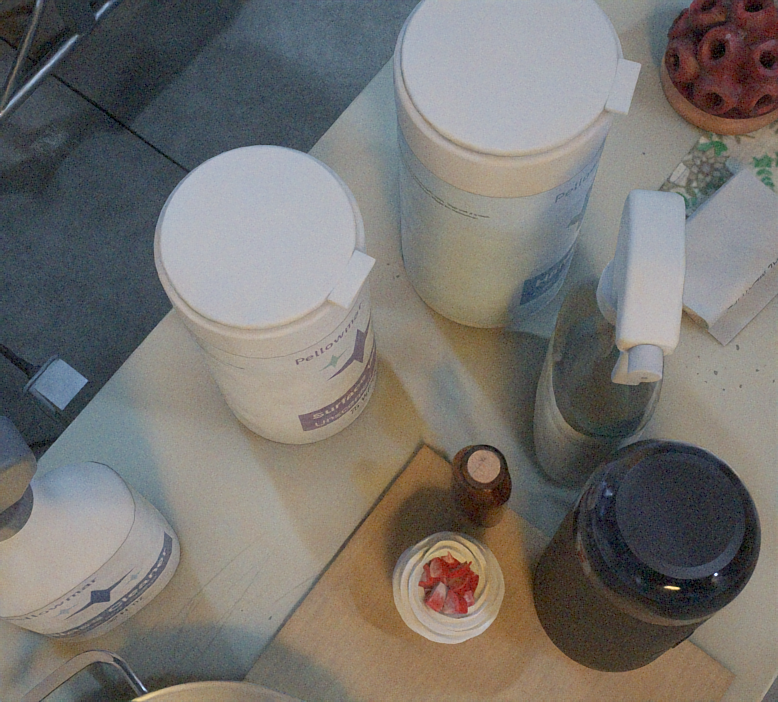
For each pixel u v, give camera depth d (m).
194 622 0.730
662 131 0.836
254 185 0.594
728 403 0.768
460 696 0.707
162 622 0.730
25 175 2.046
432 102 0.579
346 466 0.760
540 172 0.584
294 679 0.713
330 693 0.709
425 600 0.682
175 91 2.095
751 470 0.753
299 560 0.741
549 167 0.582
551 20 0.593
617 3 0.873
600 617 0.614
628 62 0.585
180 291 0.576
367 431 0.768
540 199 0.615
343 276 0.577
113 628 0.730
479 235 0.653
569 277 0.800
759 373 0.774
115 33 2.139
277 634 0.722
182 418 0.774
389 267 0.806
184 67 2.111
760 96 0.793
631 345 0.504
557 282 0.764
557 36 0.590
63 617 0.644
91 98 2.094
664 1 0.872
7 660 0.725
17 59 1.900
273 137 2.058
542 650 0.714
